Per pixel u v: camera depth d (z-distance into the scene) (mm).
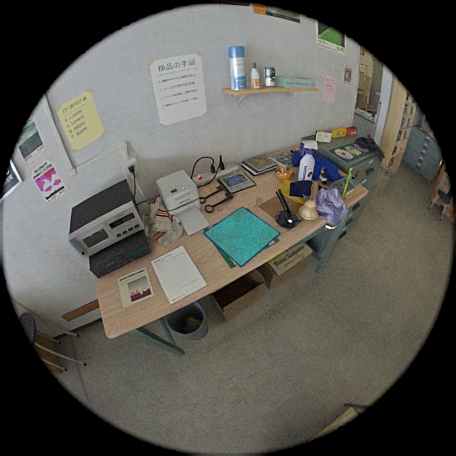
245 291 1462
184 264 660
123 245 641
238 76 641
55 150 518
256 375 1049
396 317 1110
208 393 979
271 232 722
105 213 583
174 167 892
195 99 715
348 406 712
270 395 940
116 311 554
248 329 1275
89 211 602
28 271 694
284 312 1332
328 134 1075
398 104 1335
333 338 1141
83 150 599
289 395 920
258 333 1249
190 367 1108
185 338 1253
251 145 1031
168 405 906
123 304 570
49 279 820
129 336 1251
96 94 487
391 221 1785
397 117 1454
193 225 724
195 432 767
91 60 378
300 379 987
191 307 1258
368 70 4470
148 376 1049
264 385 994
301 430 713
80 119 512
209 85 696
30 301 786
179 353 1096
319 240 1460
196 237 739
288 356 1113
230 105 811
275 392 950
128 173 777
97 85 465
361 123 2310
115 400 877
